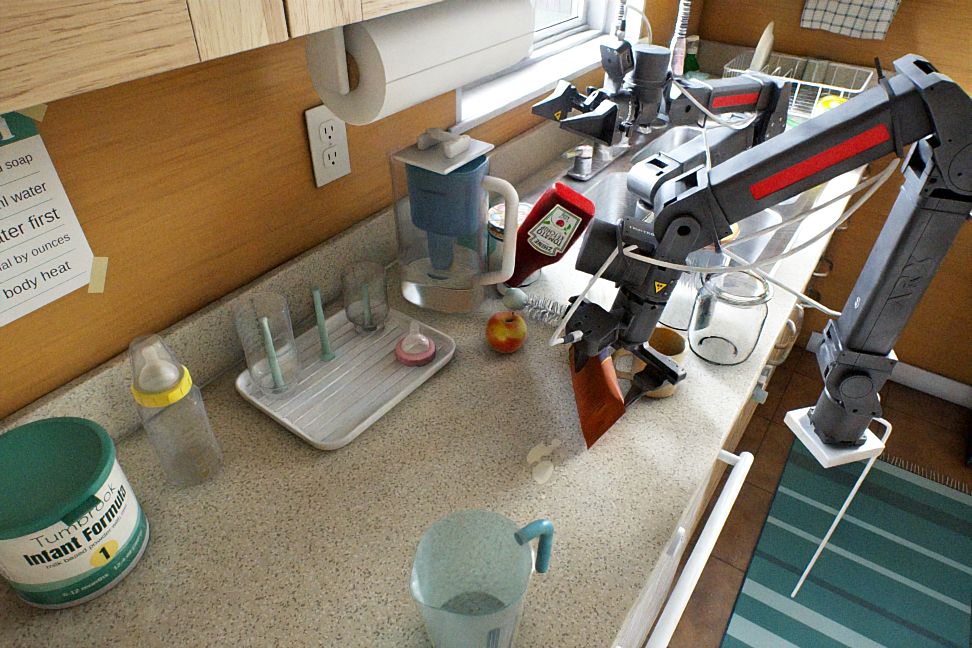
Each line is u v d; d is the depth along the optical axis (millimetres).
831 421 759
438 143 922
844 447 768
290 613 611
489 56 740
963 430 2075
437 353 918
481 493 729
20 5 299
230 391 856
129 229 719
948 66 1742
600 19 1707
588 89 967
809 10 1809
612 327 684
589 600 627
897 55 1797
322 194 949
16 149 593
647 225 702
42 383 698
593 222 693
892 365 686
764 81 1105
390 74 614
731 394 867
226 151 787
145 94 679
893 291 640
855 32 1773
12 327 651
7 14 296
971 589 1616
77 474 578
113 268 720
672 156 1122
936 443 2028
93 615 605
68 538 566
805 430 790
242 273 877
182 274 798
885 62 1822
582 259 692
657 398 858
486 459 769
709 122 1729
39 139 606
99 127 652
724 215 658
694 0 1946
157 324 794
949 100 514
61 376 714
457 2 692
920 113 539
